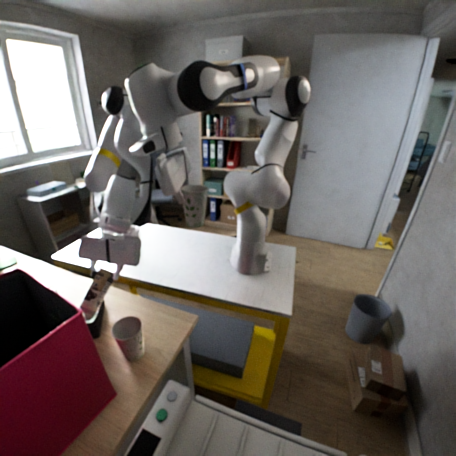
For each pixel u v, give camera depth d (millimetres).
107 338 671
